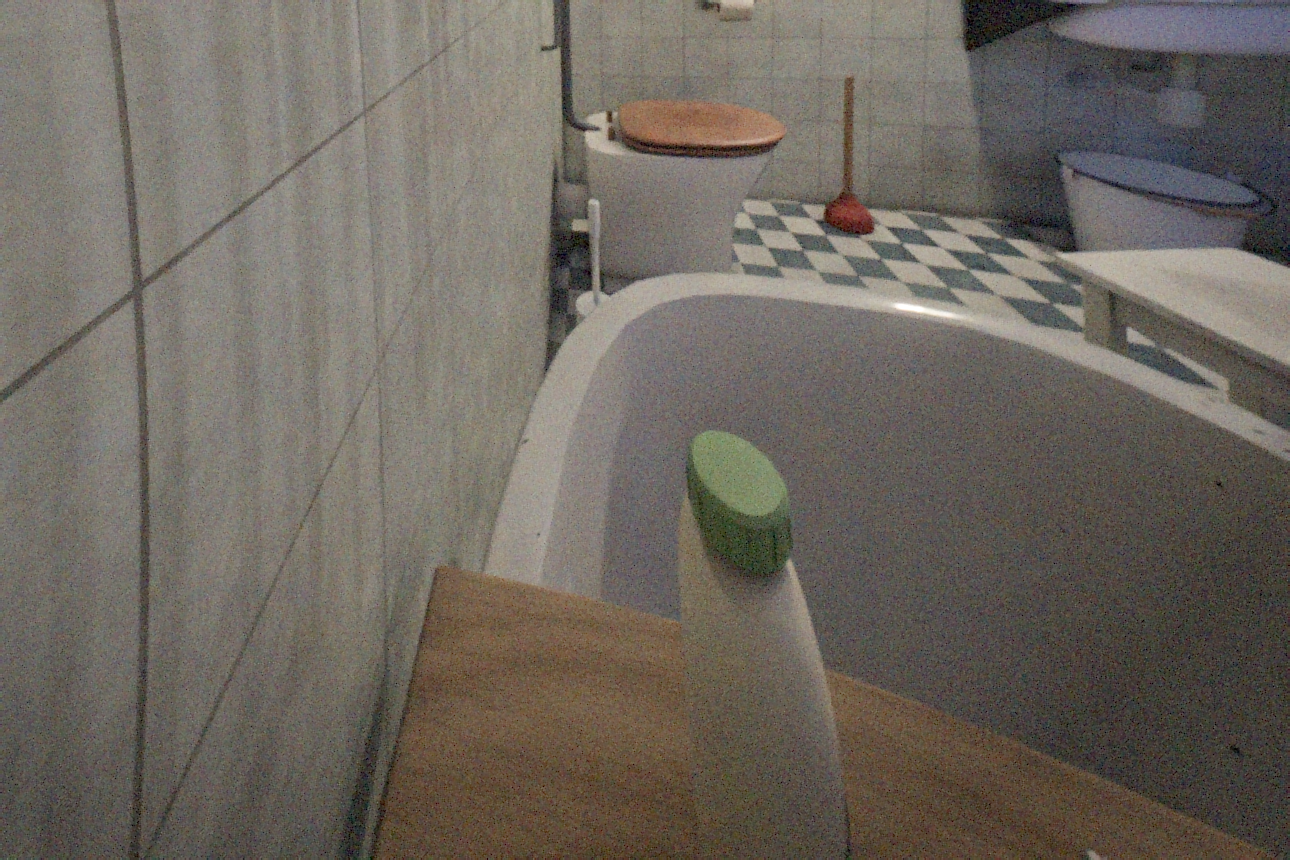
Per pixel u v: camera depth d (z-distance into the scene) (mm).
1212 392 1290
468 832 275
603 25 2048
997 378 568
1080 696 554
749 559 200
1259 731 505
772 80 1961
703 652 204
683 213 1495
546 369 1269
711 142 1410
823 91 1935
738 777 194
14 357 127
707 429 610
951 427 579
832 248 1713
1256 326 889
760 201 1996
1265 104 1745
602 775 286
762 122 1533
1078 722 553
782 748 188
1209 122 1769
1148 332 960
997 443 569
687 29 1993
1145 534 530
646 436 577
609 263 1579
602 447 514
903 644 583
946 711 573
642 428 575
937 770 295
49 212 132
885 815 283
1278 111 1743
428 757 293
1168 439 516
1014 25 1649
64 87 135
